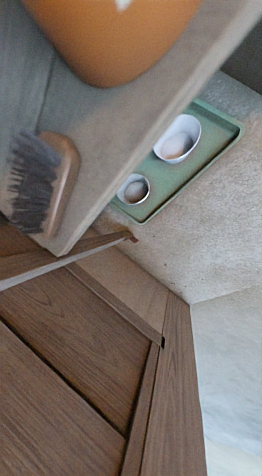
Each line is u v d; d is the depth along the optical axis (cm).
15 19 9.5
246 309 44.0
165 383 23.8
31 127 12.5
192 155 33.6
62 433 14.3
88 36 6.2
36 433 13.5
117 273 41.6
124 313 30.8
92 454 14.4
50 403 15.4
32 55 10.0
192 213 39.2
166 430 18.9
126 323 29.8
